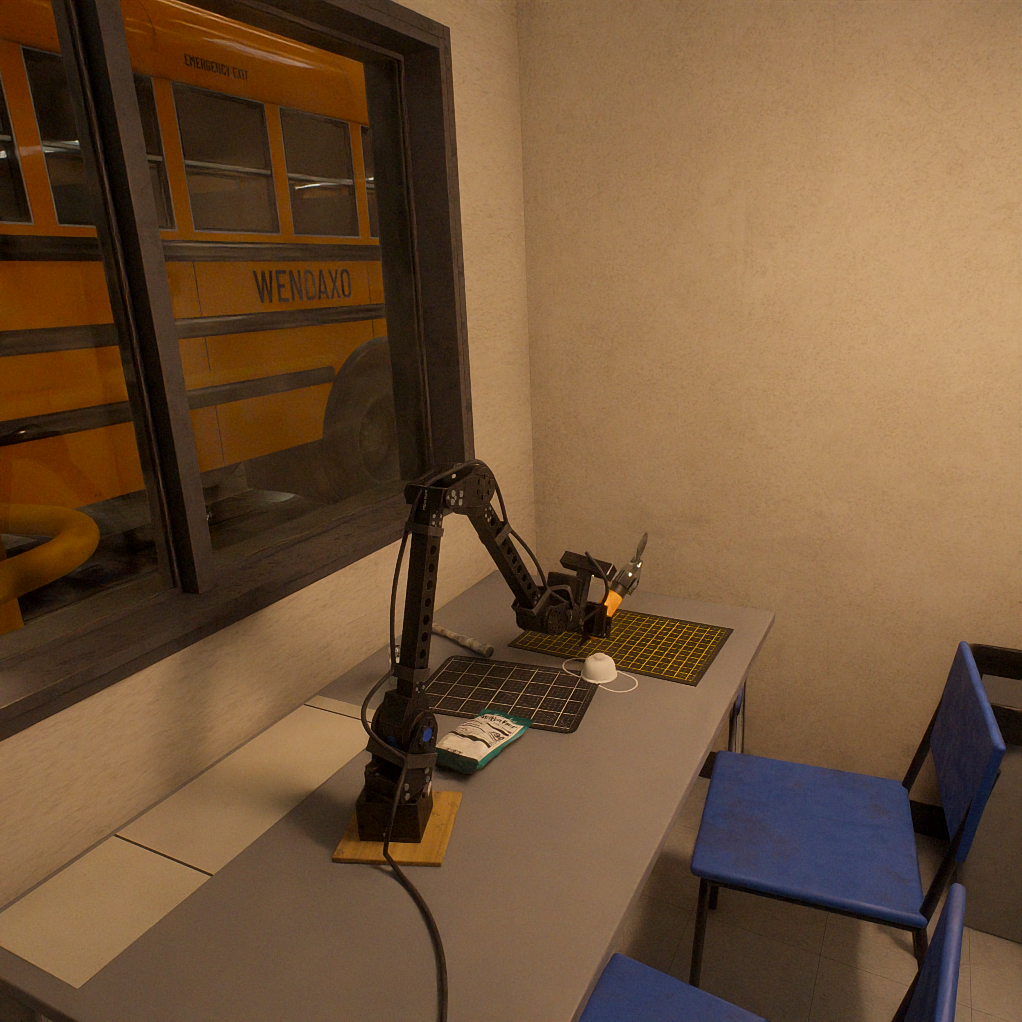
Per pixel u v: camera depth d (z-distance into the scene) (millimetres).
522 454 2467
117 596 1486
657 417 2304
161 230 3812
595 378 2360
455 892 1123
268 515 5661
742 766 1842
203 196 4655
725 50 1971
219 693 1478
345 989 980
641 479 2380
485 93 2080
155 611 1409
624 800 1300
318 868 1180
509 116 2199
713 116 2023
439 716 1570
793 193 1986
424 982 984
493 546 1379
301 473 4990
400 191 2014
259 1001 970
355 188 4986
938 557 2059
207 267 4061
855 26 1838
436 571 1229
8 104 3174
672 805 1284
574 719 1534
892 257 1925
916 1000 1014
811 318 2043
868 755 2288
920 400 1980
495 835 1232
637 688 1645
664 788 1326
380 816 1205
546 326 2388
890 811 1677
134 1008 970
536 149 2256
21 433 3312
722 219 2078
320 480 5465
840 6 1841
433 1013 943
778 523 2225
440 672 1738
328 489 5377
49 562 1698
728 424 2214
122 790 1317
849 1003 1774
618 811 1275
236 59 4112
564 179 2242
